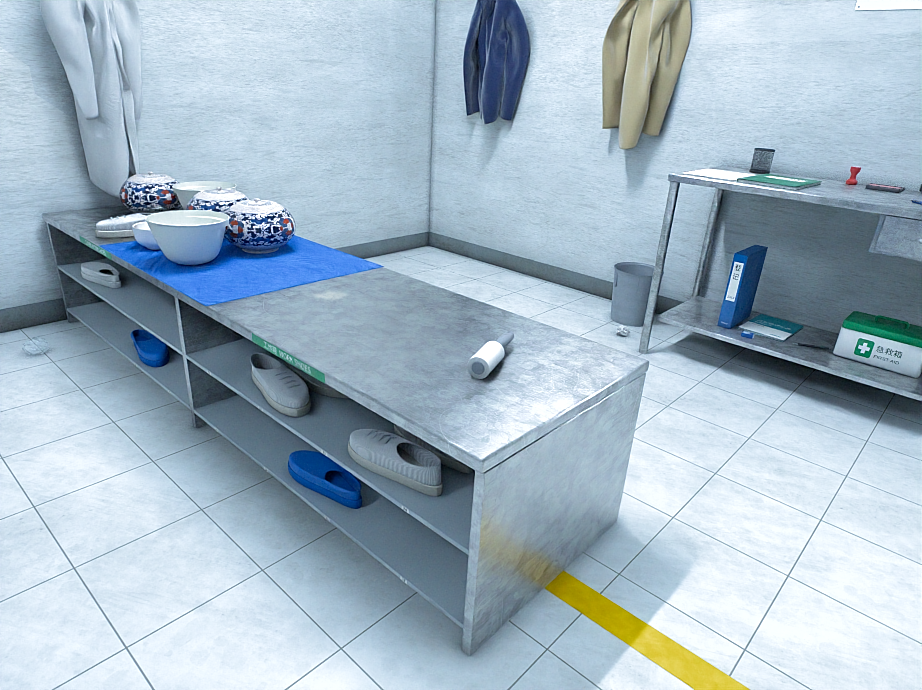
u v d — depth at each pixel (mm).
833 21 2370
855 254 2527
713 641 1298
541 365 1395
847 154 2454
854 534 1647
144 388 2166
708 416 2208
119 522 1531
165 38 2638
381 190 3786
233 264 1974
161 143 2758
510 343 1503
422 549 1404
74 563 1398
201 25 2728
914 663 1275
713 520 1668
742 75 2636
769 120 2611
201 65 2781
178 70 2716
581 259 3434
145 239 2032
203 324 1852
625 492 1762
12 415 1956
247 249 2090
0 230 2418
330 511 1508
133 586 1347
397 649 1236
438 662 1214
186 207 2217
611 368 1401
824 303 2654
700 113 2794
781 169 2629
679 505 1721
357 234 3754
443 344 1474
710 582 1455
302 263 2028
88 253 2629
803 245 2650
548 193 3467
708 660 1253
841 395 2429
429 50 3721
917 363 2188
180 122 2790
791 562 1533
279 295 1730
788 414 2257
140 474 1714
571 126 3257
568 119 3258
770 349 2384
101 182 2542
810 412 2281
